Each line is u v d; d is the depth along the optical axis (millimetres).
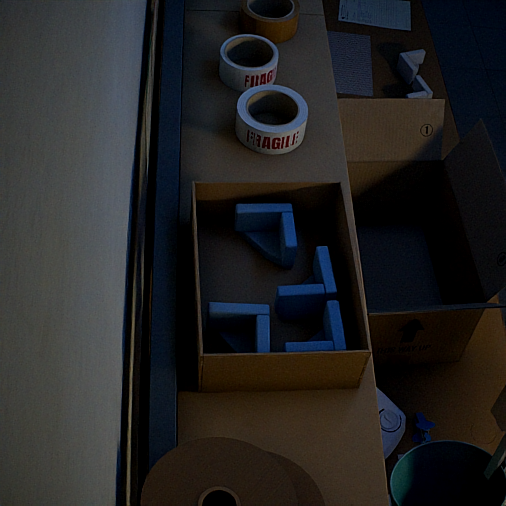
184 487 944
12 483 331
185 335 1175
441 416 1826
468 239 1824
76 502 555
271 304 1209
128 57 1069
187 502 934
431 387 1867
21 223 357
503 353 1930
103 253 781
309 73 1501
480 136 1854
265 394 1131
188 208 1304
